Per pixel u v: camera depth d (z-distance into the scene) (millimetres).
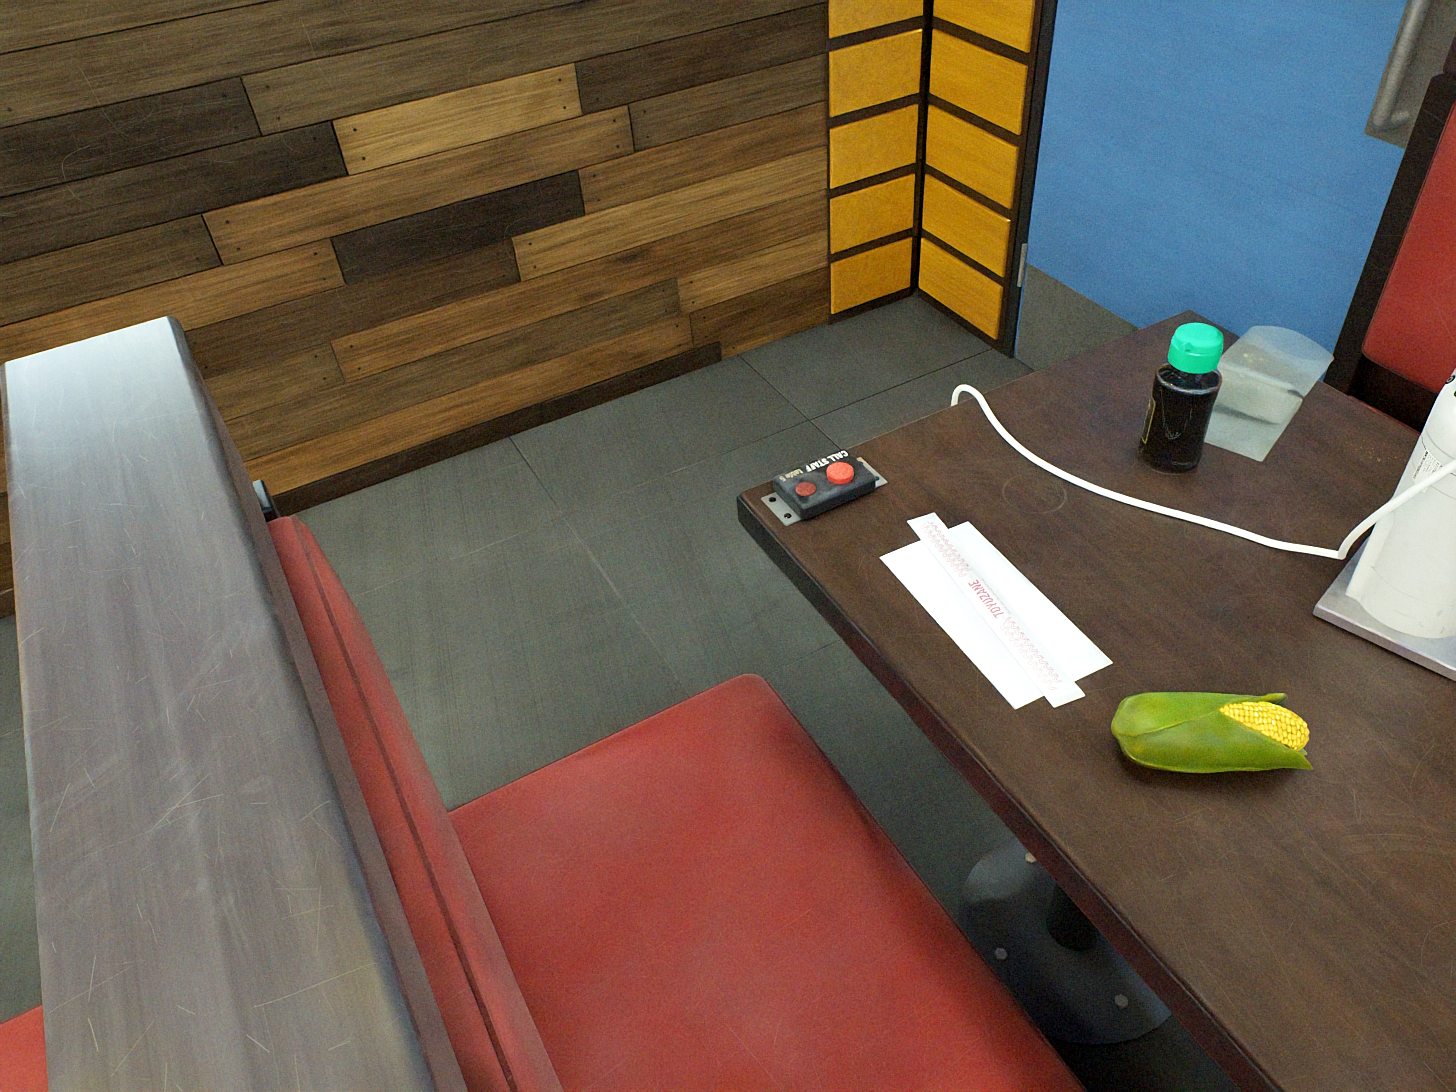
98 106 1713
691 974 1020
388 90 1911
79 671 513
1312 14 1621
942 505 1072
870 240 2641
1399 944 717
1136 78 1952
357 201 1991
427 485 2346
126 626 534
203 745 475
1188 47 1832
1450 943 716
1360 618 913
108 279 1860
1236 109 1795
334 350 2134
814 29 2263
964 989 997
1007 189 2347
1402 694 869
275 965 397
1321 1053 669
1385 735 841
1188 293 2032
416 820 633
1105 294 2226
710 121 2266
